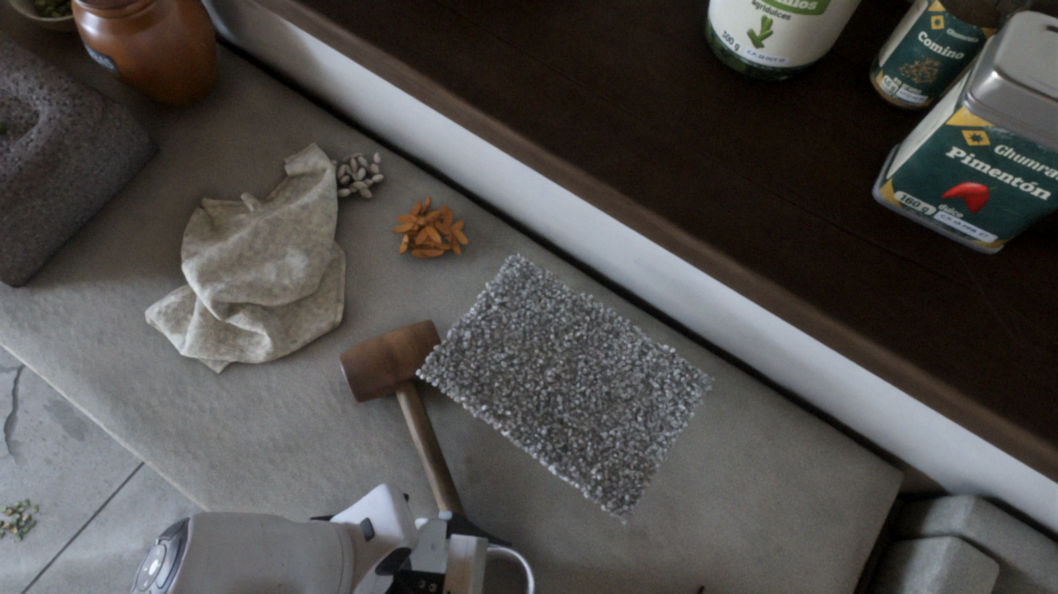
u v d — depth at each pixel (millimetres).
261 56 1082
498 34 387
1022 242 344
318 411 868
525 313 803
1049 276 337
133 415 859
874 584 875
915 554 825
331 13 390
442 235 971
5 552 1528
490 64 379
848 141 366
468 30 388
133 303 917
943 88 353
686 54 386
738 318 835
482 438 860
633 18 395
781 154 361
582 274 953
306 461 843
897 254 340
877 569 890
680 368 777
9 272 889
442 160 985
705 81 379
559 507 830
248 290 875
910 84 355
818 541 825
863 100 377
